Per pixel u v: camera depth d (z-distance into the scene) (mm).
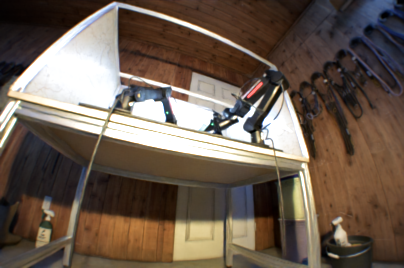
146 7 1592
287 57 1809
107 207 986
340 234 594
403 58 520
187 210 1249
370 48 757
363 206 694
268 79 624
